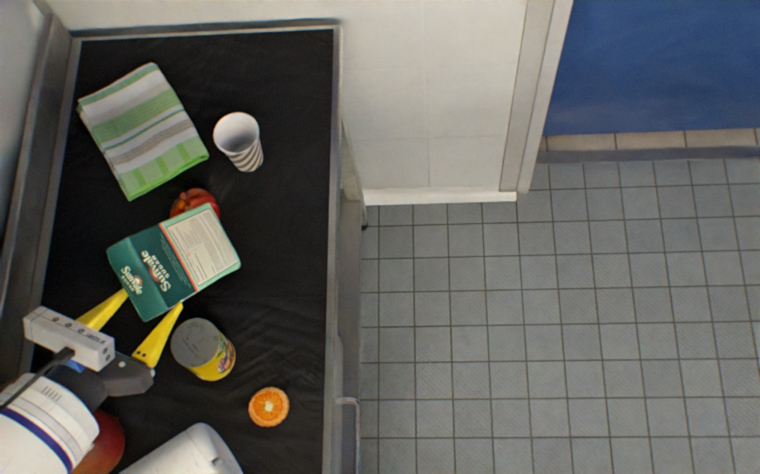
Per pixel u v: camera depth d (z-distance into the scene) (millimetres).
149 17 1610
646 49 1988
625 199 2323
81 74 1554
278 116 1482
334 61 1515
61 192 1466
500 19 1608
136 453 1285
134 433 1297
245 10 1587
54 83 1510
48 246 1431
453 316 2245
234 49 1543
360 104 1916
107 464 1223
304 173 1436
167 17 1610
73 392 788
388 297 2282
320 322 1335
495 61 1745
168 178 1449
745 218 2271
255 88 1508
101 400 818
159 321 1361
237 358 1326
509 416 2135
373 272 2312
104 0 1562
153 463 785
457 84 1832
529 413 2133
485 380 2174
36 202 1431
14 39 1449
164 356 1338
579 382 2150
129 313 1371
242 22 1623
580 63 2047
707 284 2214
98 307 882
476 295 2261
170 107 1489
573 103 2228
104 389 815
